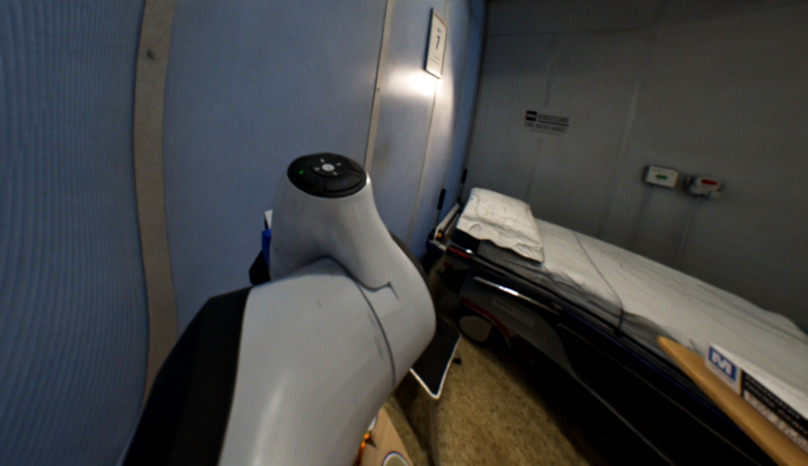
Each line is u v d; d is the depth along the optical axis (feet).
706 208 3.429
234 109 1.162
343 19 1.690
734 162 3.317
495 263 3.112
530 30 5.564
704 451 2.358
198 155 1.044
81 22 0.623
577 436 2.454
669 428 2.396
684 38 3.591
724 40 3.405
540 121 5.369
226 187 1.182
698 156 3.464
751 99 3.275
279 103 1.380
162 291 0.927
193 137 1.015
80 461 0.835
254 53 1.198
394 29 2.282
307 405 0.216
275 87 1.339
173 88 0.915
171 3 0.836
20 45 0.549
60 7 0.585
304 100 1.530
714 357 1.472
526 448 2.270
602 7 4.315
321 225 0.447
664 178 3.608
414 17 2.607
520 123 5.759
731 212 3.333
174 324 0.980
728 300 2.507
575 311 2.298
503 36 6.131
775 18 3.256
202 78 1.009
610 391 2.480
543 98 5.331
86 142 0.679
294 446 0.194
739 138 3.303
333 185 0.469
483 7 6.075
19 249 0.607
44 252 0.637
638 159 3.860
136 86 0.791
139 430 0.199
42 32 0.569
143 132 0.834
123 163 0.786
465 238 3.522
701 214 3.452
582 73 4.640
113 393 0.846
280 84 1.363
